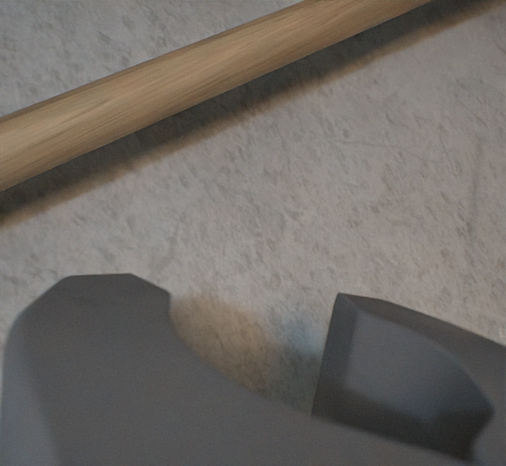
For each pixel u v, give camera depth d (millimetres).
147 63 220
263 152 287
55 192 240
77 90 207
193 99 227
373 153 315
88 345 82
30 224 233
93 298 107
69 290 113
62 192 241
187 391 73
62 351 79
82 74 260
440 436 97
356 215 299
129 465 59
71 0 268
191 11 293
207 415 69
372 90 328
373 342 119
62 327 87
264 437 67
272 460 63
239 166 279
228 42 232
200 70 224
